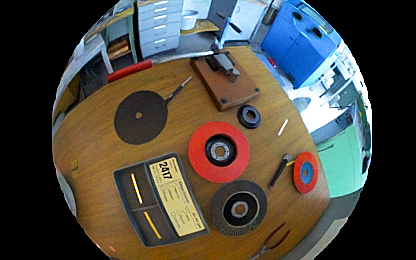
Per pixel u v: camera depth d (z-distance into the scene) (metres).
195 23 1.539
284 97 0.376
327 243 0.101
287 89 1.698
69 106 0.942
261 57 1.548
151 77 0.312
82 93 1.105
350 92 1.453
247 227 0.229
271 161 0.299
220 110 0.308
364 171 0.316
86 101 0.254
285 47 1.446
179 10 0.920
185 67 0.341
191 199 0.239
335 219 0.185
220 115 0.311
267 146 0.309
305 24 0.901
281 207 0.266
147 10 0.727
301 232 0.246
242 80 0.329
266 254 0.216
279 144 0.318
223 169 0.259
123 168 0.211
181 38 1.663
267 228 0.244
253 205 0.252
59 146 0.180
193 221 0.225
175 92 0.299
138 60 1.403
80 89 1.111
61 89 0.249
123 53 1.051
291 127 0.344
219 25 1.528
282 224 0.247
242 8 1.127
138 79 0.304
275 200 0.270
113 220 0.186
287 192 0.281
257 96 0.335
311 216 0.267
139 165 0.231
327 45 0.813
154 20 0.904
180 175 0.250
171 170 0.250
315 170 0.303
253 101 0.343
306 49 1.160
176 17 1.001
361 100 0.521
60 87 0.243
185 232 0.213
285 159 0.293
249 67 0.387
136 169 0.235
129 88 0.292
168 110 0.292
